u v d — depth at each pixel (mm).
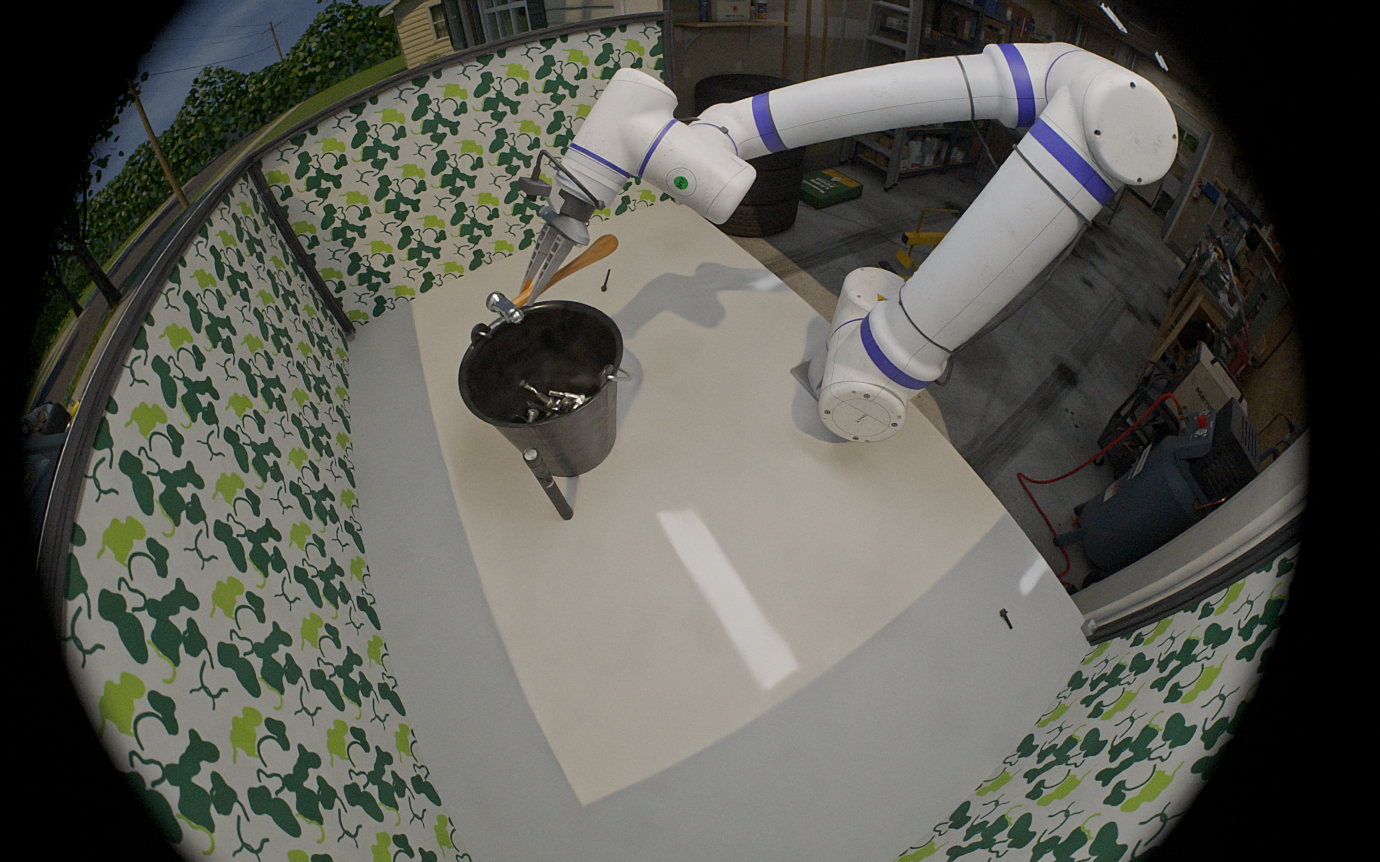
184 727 193
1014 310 458
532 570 821
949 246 489
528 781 598
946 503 842
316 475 768
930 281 529
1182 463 796
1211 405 899
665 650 728
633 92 479
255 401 617
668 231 1437
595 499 900
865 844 495
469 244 1307
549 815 563
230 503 458
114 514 216
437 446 994
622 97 484
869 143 2954
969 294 486
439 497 918
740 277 1275
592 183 543
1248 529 330
